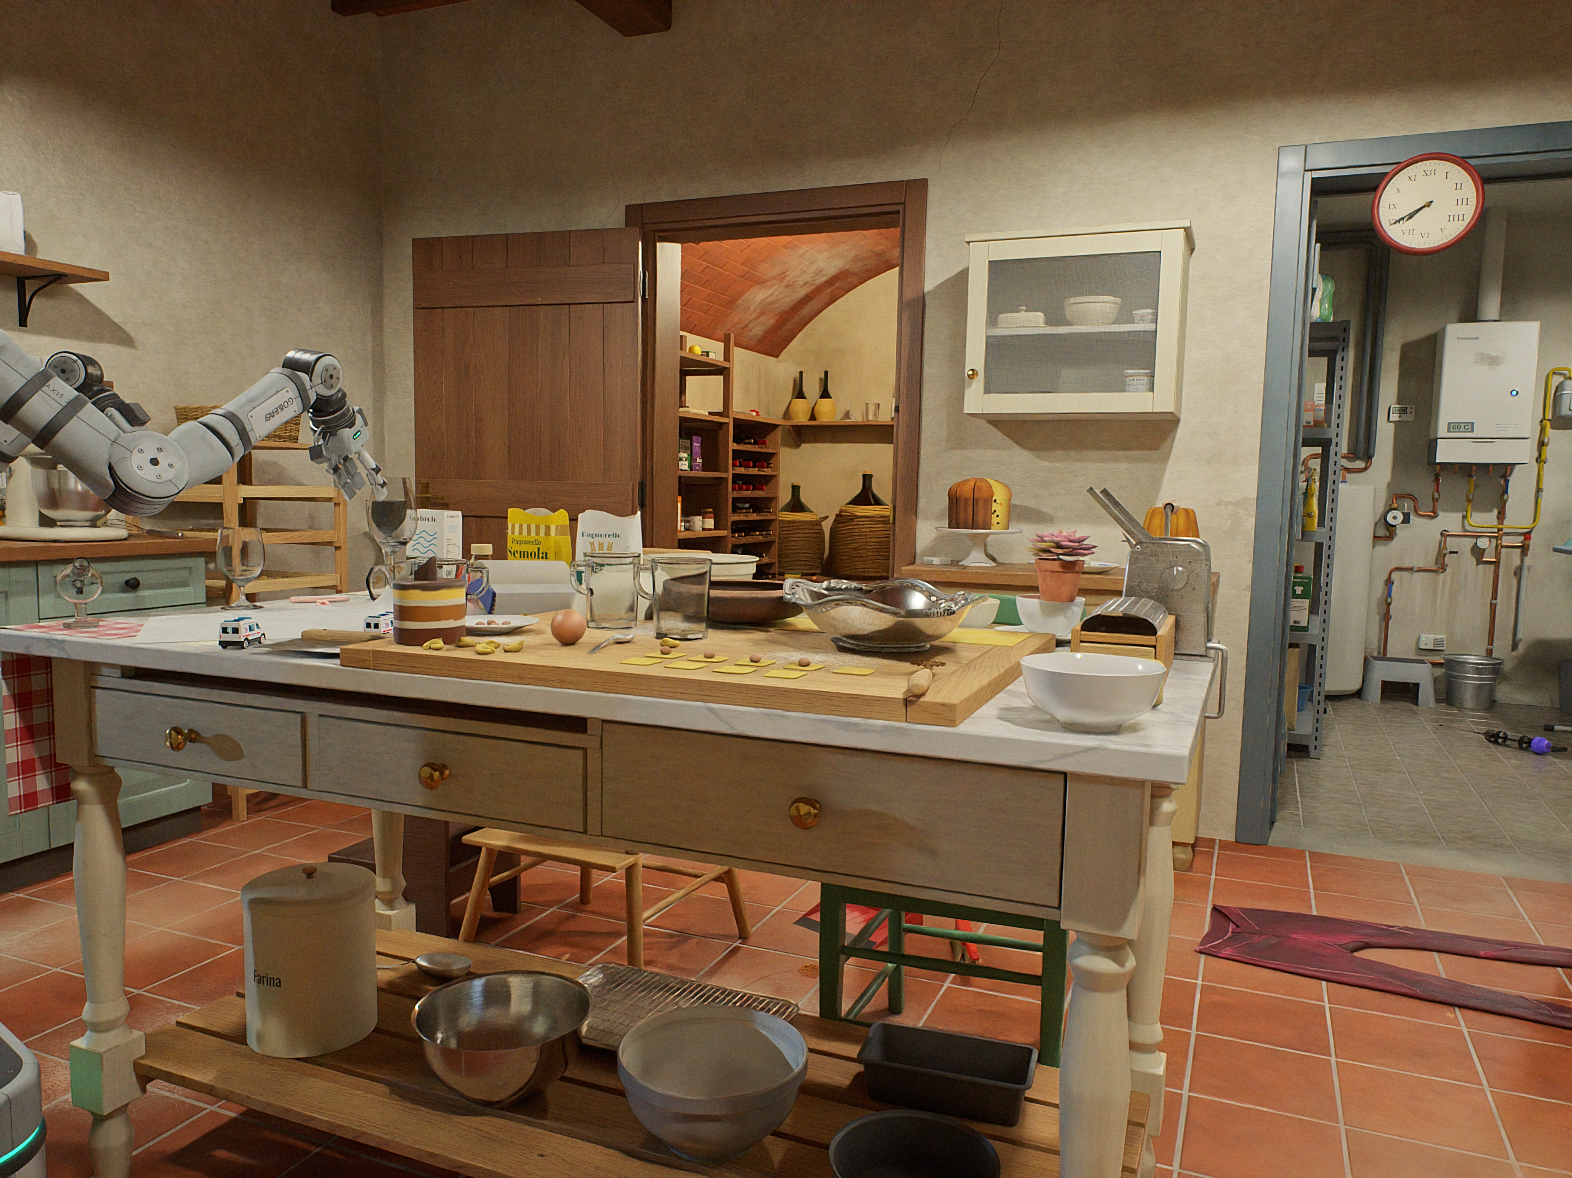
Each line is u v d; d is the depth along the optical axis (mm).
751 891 3047
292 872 1835
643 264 4213
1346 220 6187
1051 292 3635
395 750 1412
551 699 1237
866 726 1097
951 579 3405
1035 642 1510
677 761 1256
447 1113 1596
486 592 1800
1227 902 3038
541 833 1341
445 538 2169
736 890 2699
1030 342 3624
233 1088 1650
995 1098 1585
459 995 1735
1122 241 3274
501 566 1814
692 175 4110
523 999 1772
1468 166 3149
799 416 7429
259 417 1580
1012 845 1116
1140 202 3527
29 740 1664
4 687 1624
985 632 1598
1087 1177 1118
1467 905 3052
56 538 2980
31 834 2943
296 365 1658
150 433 1450
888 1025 1742
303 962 1725
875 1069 1635
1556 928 2900
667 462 4429
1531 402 5738
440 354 4415
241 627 1458
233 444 1536
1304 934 2790
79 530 3011
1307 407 4675
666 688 1184
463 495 4425
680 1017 1656
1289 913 2928
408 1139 1531
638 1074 1584
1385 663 6077
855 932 2769
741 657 1323
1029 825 1108
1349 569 5973
